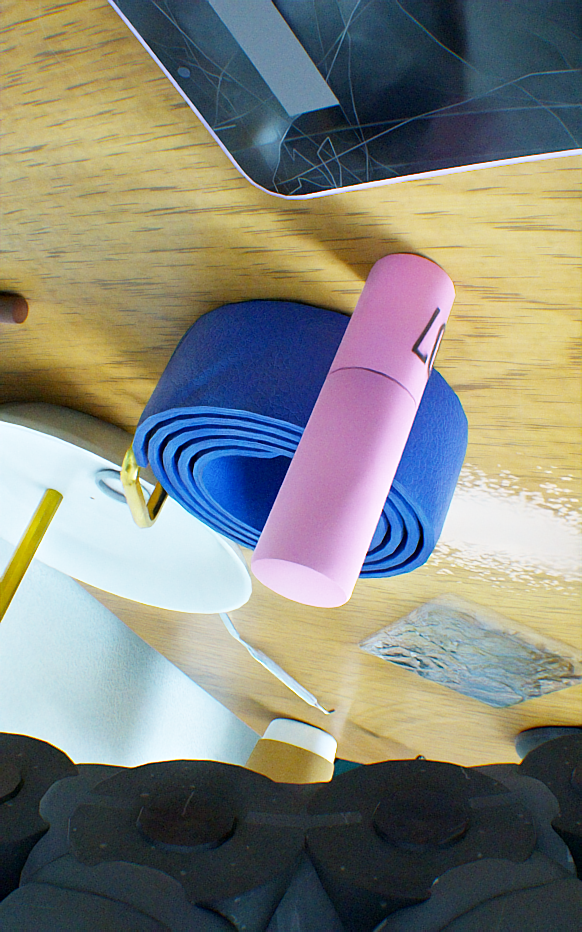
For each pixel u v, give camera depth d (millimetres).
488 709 433
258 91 163
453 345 219
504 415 235
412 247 196
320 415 182
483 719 449
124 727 574
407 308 190
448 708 452
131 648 577
